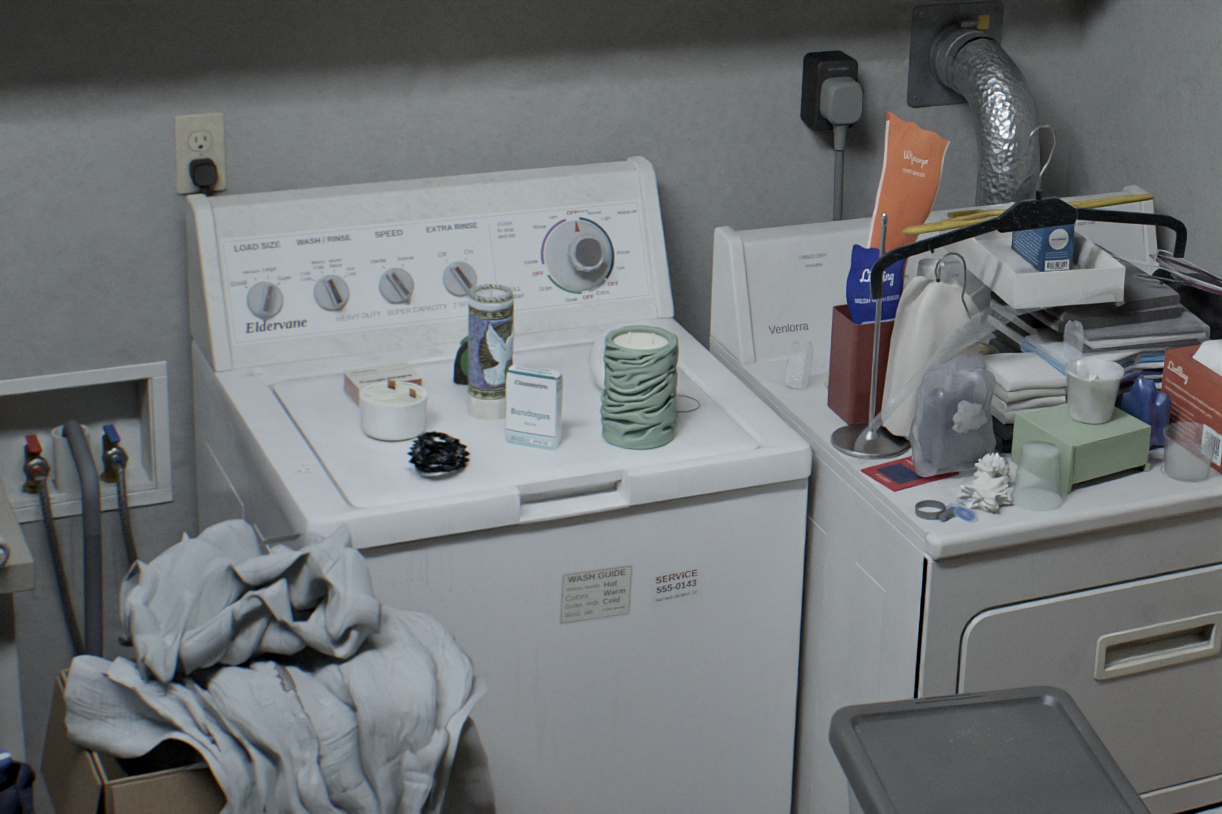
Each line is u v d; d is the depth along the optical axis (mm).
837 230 3701
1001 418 3382
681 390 3507
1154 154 4056
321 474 3151
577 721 3334
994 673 3262
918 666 3210
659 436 3313
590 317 3704
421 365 3505
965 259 3555
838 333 3431
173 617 2804
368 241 3543
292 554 2796
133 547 3600
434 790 2844
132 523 3628
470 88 3676
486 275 3628
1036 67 4193
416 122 3650
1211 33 3878
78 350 3498
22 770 2847
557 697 3304
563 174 3708
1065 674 3328
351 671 2811
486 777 2916
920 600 3184
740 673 3448
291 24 3501
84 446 3495
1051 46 4194
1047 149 4262
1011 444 3394
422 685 2826
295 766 2759
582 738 3347
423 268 3581
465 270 3605
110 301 3499
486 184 3639
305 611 2847
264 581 2779
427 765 2812
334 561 2905
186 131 3469
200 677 2794
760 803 3545
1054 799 2784
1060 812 2760
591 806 3393
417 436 3228
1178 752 3490
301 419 3299
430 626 2958
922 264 3533
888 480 3276
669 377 3297
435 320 3584
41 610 3599
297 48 3517
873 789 2750
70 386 3505
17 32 3306
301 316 3486
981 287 3782
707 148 3918
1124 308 3498
